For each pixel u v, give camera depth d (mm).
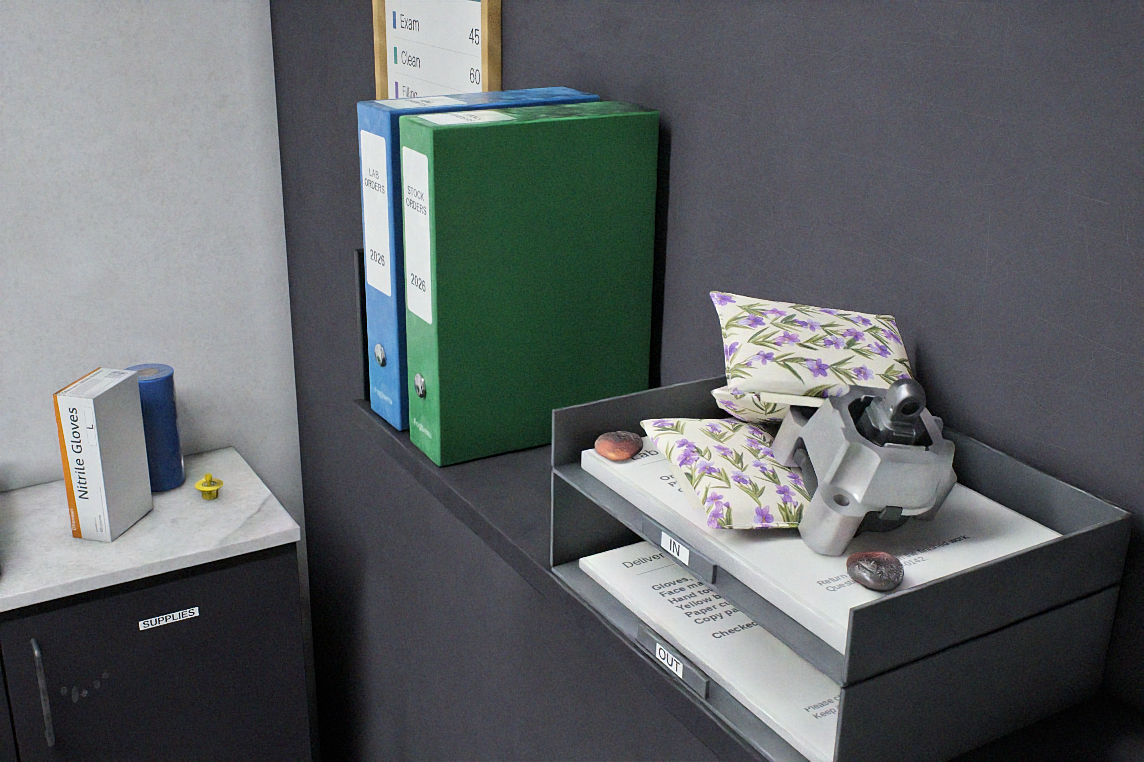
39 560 1884
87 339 2095
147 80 2013
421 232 1089
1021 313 845
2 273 1994
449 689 1898
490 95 1211
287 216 2184
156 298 2132
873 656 690
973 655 739
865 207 955
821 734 767
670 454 863
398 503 1950
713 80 1089
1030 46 802
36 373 2070
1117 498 804
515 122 1072
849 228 974
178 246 2123
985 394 884
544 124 1086
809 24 974
